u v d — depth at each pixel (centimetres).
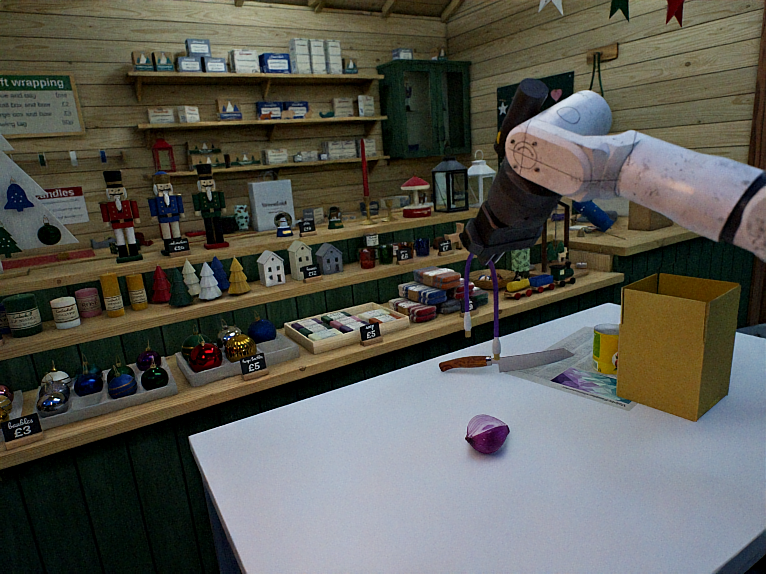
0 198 142.7
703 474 81.0
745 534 68.3
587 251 218.3
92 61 288.2
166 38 305.3
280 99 347.3
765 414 96.4
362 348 135.4
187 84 315.7
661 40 267.7
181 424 115.9
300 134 359.1
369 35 372.7
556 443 92.5
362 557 69.6
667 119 272.9
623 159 50.6
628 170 50.6
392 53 374.8
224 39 322.1
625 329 102.7
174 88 312.4
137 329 135.8
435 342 151.1
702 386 94.3
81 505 107.9
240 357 125.4
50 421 104.6
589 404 105.2
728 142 250.2
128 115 302.2
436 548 70.2
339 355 131.8
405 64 361.0
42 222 148.8
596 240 203.7
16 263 264.8
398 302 161.4
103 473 109.0
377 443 97.1
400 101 364.3
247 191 346.9
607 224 213.6
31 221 147.3
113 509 111.4
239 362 124.1
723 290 101.1
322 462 92.4
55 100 281.6
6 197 143.3
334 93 366.7
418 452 93.1
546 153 54.0
